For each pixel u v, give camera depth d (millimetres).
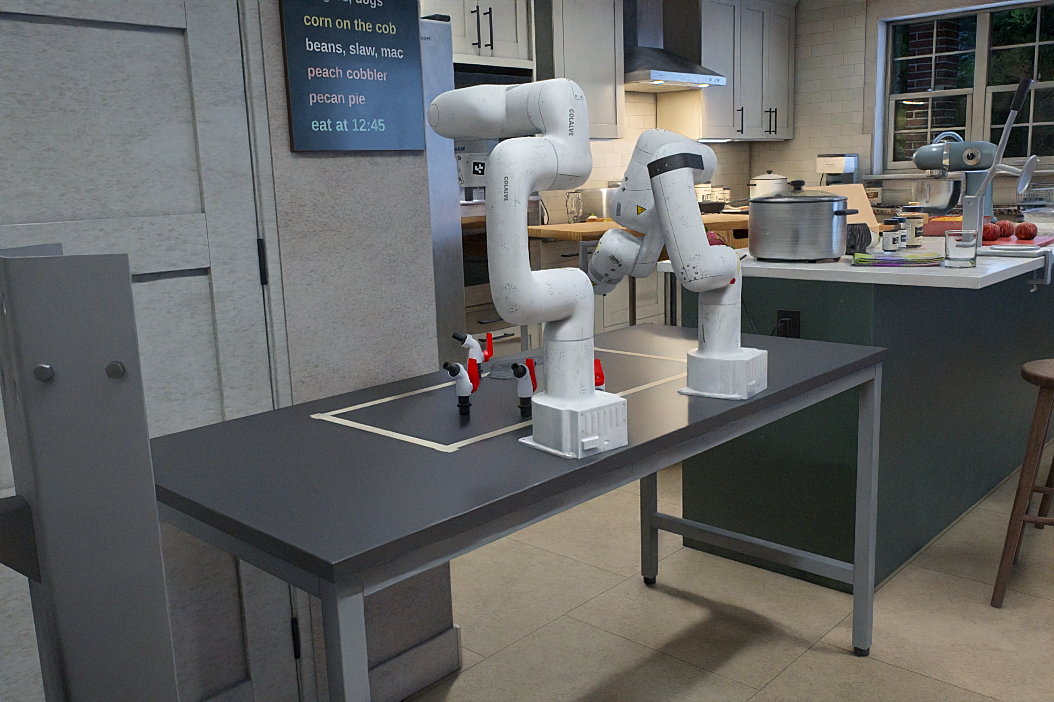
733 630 2441
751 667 2258
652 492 2678
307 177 1857
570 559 2925
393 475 1370
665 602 2612
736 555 2862
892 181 6046
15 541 901
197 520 1314
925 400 2804
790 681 2191
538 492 1314
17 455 927
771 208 2714
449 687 2219
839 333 2518
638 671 2259
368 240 1983
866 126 6118
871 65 6033
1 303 872
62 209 1556
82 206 1579
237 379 1812
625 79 5020
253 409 1844
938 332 2828
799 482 2673
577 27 4711
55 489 869
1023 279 3432
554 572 2834
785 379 1888
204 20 1690
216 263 1755
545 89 1384
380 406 1788
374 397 1863
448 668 2272
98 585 886
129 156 1629
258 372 1844
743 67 5896
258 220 1809
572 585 2741
